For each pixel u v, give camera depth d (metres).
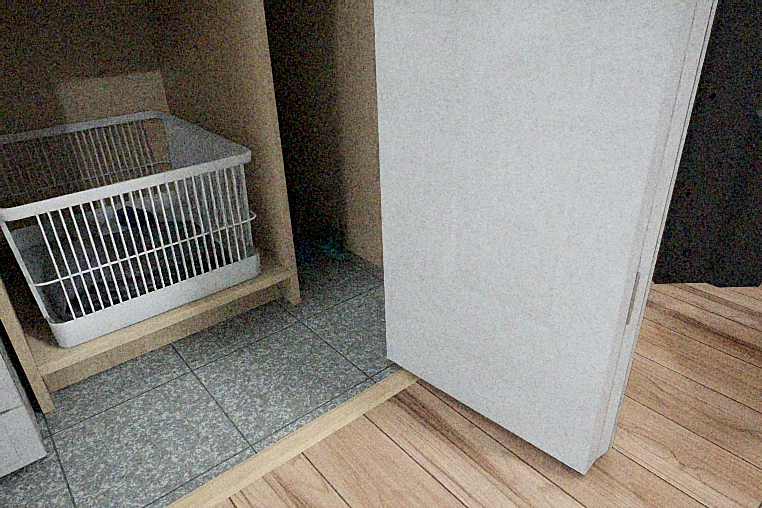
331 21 1.106
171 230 1.139
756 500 0.682
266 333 1.047
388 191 0.780
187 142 1.199
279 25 1.267
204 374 0.944
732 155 0.909
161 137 1.369
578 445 0.695
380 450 0.777
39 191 1.235
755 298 1.092
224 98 1.068
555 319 0.657
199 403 0.879
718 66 0.841
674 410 0.825
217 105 1.106
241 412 0.857
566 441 0.708
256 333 1.048
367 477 0.736
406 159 0.731
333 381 0.914
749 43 0.825
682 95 0.505
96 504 0.713
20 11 1.101
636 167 0.514
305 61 1.230
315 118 1.276
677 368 0.911
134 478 0.749
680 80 0.494
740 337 0.980
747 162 0.904
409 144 0.716
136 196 1.380
